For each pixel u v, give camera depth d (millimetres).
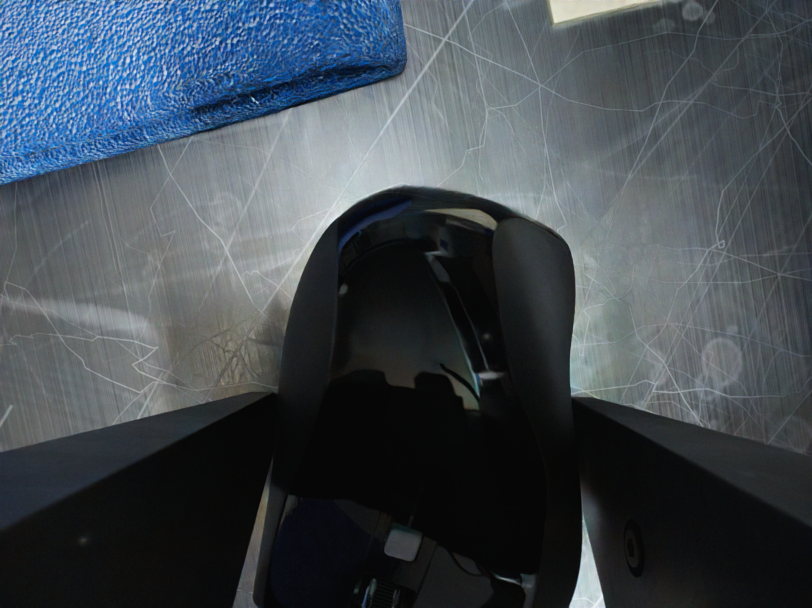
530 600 113
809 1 144
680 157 146
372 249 117
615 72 145
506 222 126
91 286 148
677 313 149
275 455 125
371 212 124
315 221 147
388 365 112
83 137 131
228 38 128
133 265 148
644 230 147
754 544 58
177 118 141
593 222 147
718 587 65
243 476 111
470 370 111
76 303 148
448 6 144
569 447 116
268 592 132
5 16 131
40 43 131
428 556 115
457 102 146
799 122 146
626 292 148
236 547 107
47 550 53
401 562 117
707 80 145
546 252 133
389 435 112
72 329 148
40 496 55
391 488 114
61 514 55
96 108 130
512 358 112
